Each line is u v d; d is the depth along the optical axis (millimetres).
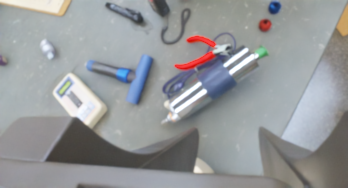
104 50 523
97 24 553
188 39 454
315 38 398
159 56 477
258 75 408
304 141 1088
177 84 422
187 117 422
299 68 391
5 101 566
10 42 628
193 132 136
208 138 400
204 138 402
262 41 424
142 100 458
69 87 484
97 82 502
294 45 405
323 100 1116
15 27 641
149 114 445
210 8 477
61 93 484
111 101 478
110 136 455
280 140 94
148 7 524
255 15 443
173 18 495
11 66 598
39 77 556
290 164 65
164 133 425
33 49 592
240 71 351
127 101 467
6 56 616
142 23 515
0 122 551
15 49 613
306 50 397
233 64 352
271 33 424
